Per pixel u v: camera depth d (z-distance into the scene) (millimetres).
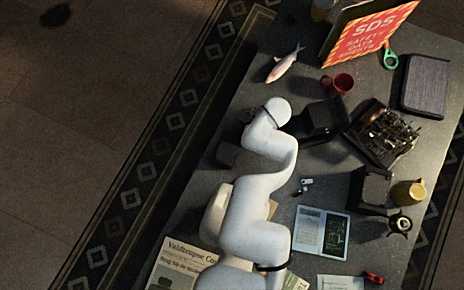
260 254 622
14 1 2298
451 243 1960
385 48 1375
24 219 1962
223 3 2318
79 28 2262
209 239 824
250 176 706
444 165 2063
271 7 2315
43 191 2001
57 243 1932
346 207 1203
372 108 1286
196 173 1251
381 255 1190
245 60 2218
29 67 2189
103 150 2065
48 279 1886
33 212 1971
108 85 2168
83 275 1887
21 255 1915
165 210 1976
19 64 2193
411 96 1305
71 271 1892
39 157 2049
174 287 1148
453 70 1364
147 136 2084
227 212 671
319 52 1333
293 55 1357
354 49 1288
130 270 1896
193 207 1221
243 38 2256
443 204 2007
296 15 1418
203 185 1240
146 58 2217
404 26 1410
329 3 1361
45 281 1884
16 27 2254
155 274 1157
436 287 1903
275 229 637
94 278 1884
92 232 1942
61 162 2044
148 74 2190
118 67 2199
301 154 1274
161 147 2068
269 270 627
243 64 2211
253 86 1339
